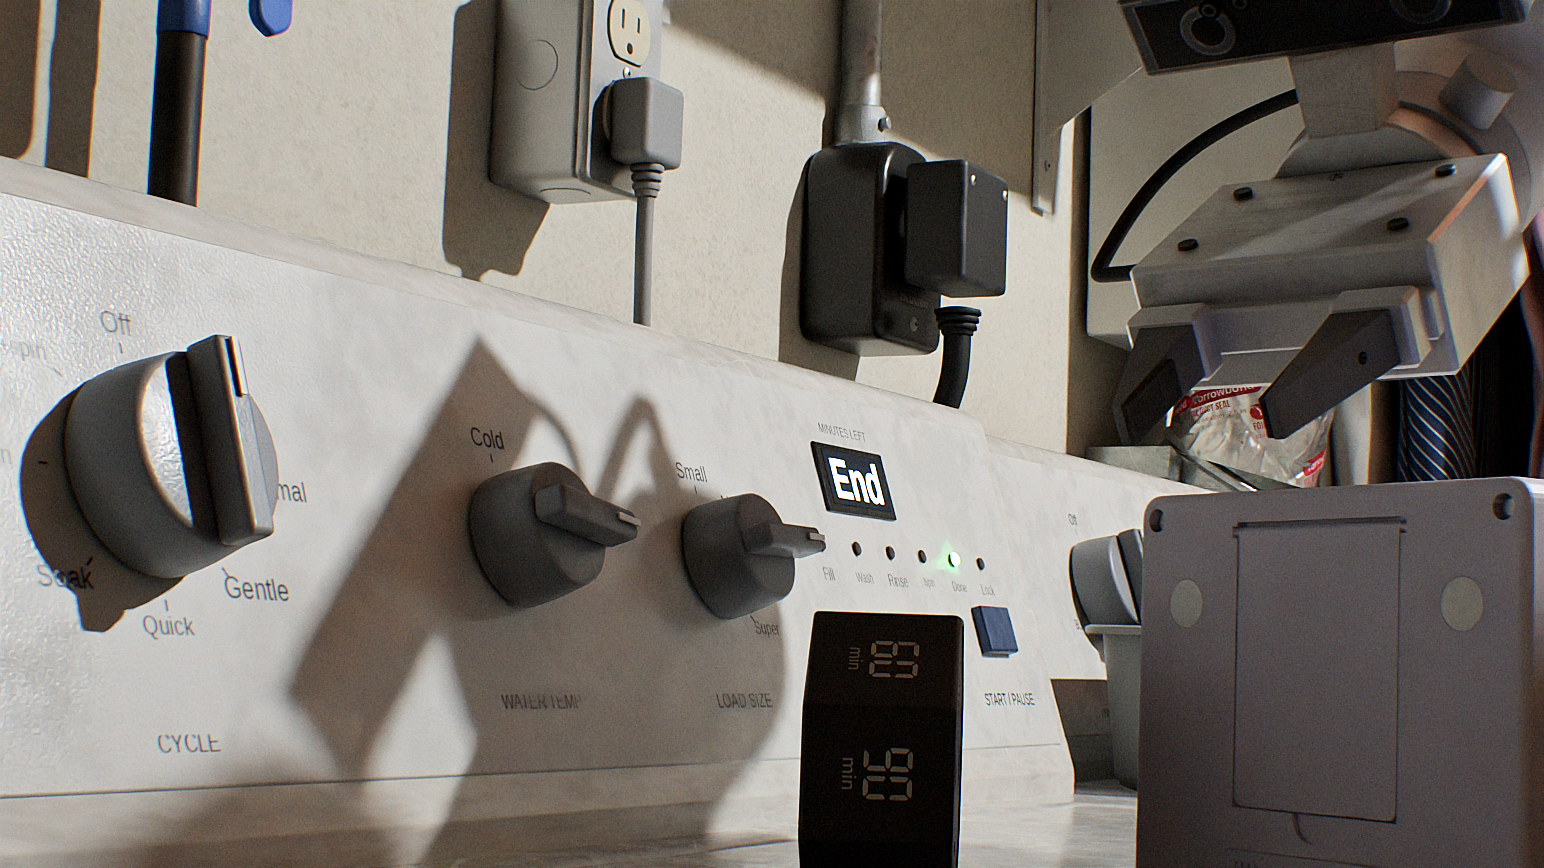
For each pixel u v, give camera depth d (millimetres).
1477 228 671
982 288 1256
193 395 541
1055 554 1179
